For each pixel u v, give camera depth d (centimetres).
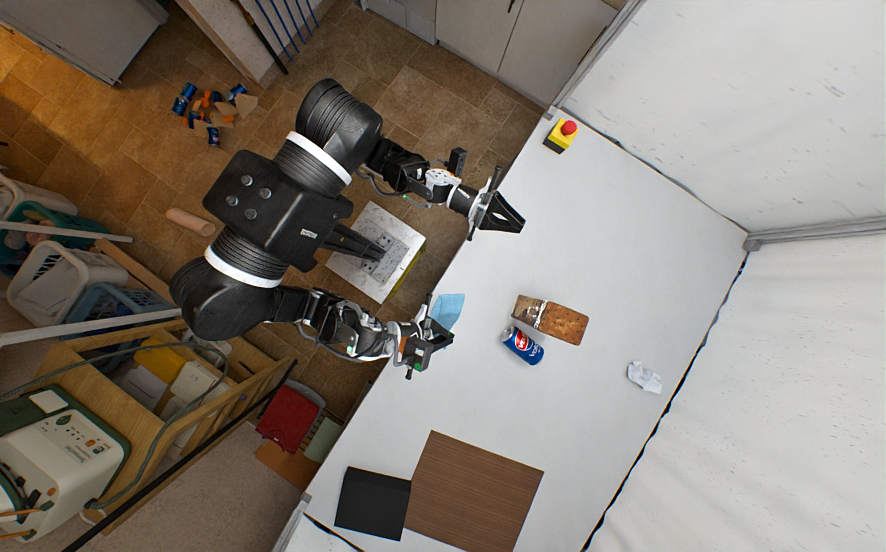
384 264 101.8
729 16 38.3
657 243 70.8
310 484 66.5
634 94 57.8
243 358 132.8
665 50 47.0
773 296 60.1
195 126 146.4
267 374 123.5
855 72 35.2
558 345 69.0
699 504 51.7
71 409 69.8
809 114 42.5
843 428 40.8
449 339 49.1
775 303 59.3
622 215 71.2
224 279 28.2
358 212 151.8
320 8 153.6
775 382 51.7
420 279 149.7
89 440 65.9
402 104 155.8
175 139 154.0
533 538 66.0
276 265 31.5
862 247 50.2
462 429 67.6
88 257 122.4
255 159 27.1
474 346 68.9
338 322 39.6
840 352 45.5
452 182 44.6
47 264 124.9
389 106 155.7
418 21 145.8
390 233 103.5
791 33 35.9
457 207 45.8
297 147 28.8
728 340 64.1
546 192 71.5
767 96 44.0
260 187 26.6
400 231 103.6
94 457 63.6
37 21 115.8
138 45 152.7
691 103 52.3
